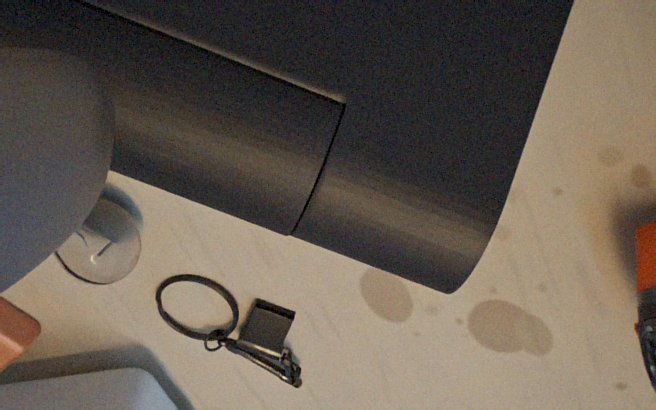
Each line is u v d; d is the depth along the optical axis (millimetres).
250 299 303
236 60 143
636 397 303
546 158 246
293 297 299
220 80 142
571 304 280
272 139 143
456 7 147
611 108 233
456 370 309
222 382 335
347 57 145
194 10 142
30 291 319
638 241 243
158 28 141
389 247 151
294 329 309
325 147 144
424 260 151
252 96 143
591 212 255
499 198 147
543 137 242
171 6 142
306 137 143
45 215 100
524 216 260
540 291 278
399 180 145
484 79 148
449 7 147
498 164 147
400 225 148
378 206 147
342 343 310
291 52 144
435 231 148
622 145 239
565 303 280
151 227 288
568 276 273
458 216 147
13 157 93
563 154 244
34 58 101
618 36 219
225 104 142
